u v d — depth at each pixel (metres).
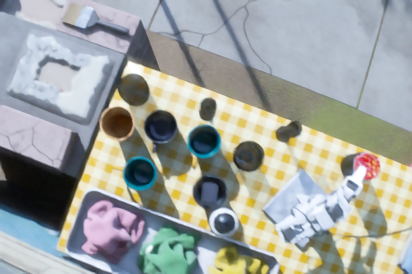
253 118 1.191
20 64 1.228
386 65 1.987
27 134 1.158
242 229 1.159
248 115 1.191
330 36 1.994
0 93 1.232
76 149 1.220
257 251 1.150
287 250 1.155
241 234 1.157
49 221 1.501
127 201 1.122
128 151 1.175
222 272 1.046
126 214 1.122
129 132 1.173
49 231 1.372
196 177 1.171
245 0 2.004
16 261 0.926
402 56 1.994
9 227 1.219
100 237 1.041
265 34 1.988
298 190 1.156
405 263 1.119
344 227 1.164
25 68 1.226
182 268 1.038
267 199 1.168
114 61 1.247
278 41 1.986
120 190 1.163
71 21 1.246
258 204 1.167
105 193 1.112
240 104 1.194
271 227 1.161
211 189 1.078
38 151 1.154
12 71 1.236
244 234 1.157
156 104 1.190
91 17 1.247
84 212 1.151
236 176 1.173
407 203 1.174
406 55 1.995
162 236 1.123
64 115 1.224
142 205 1.160
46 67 1.239
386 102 1.967
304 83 1.967
